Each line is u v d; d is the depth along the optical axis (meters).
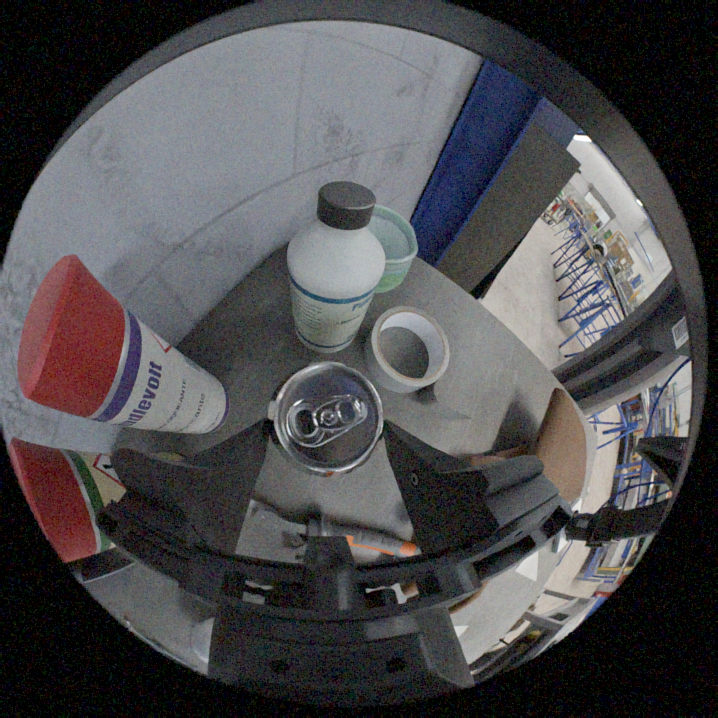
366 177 0.356
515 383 0.279
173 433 0.180
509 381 0.278
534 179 0.573
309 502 0.184
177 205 0.121
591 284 1.386
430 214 0.946
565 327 1.819
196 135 0.084
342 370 0.114
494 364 0.283
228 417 0.202
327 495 0.190
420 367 0.260
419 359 0.264
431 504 0.067
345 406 0.108
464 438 0.235
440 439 0.231
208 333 0.230
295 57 0.065
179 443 0.178
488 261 1.117
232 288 0.267
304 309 0.169
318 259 0.129
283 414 0.101
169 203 0.112
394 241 0.291
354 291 0.142
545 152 0.420
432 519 0.064
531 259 2.174
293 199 0.250
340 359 0.247
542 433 0.199
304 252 0.131
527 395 0.276
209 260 0.199
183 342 0.219
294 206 0.262
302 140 0.176
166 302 0.175
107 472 0.056
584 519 0.145
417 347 0.270
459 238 1.131
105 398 0.051
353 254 0.129
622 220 4.983
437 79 0.192
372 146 0.285
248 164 0.152
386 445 0.114
